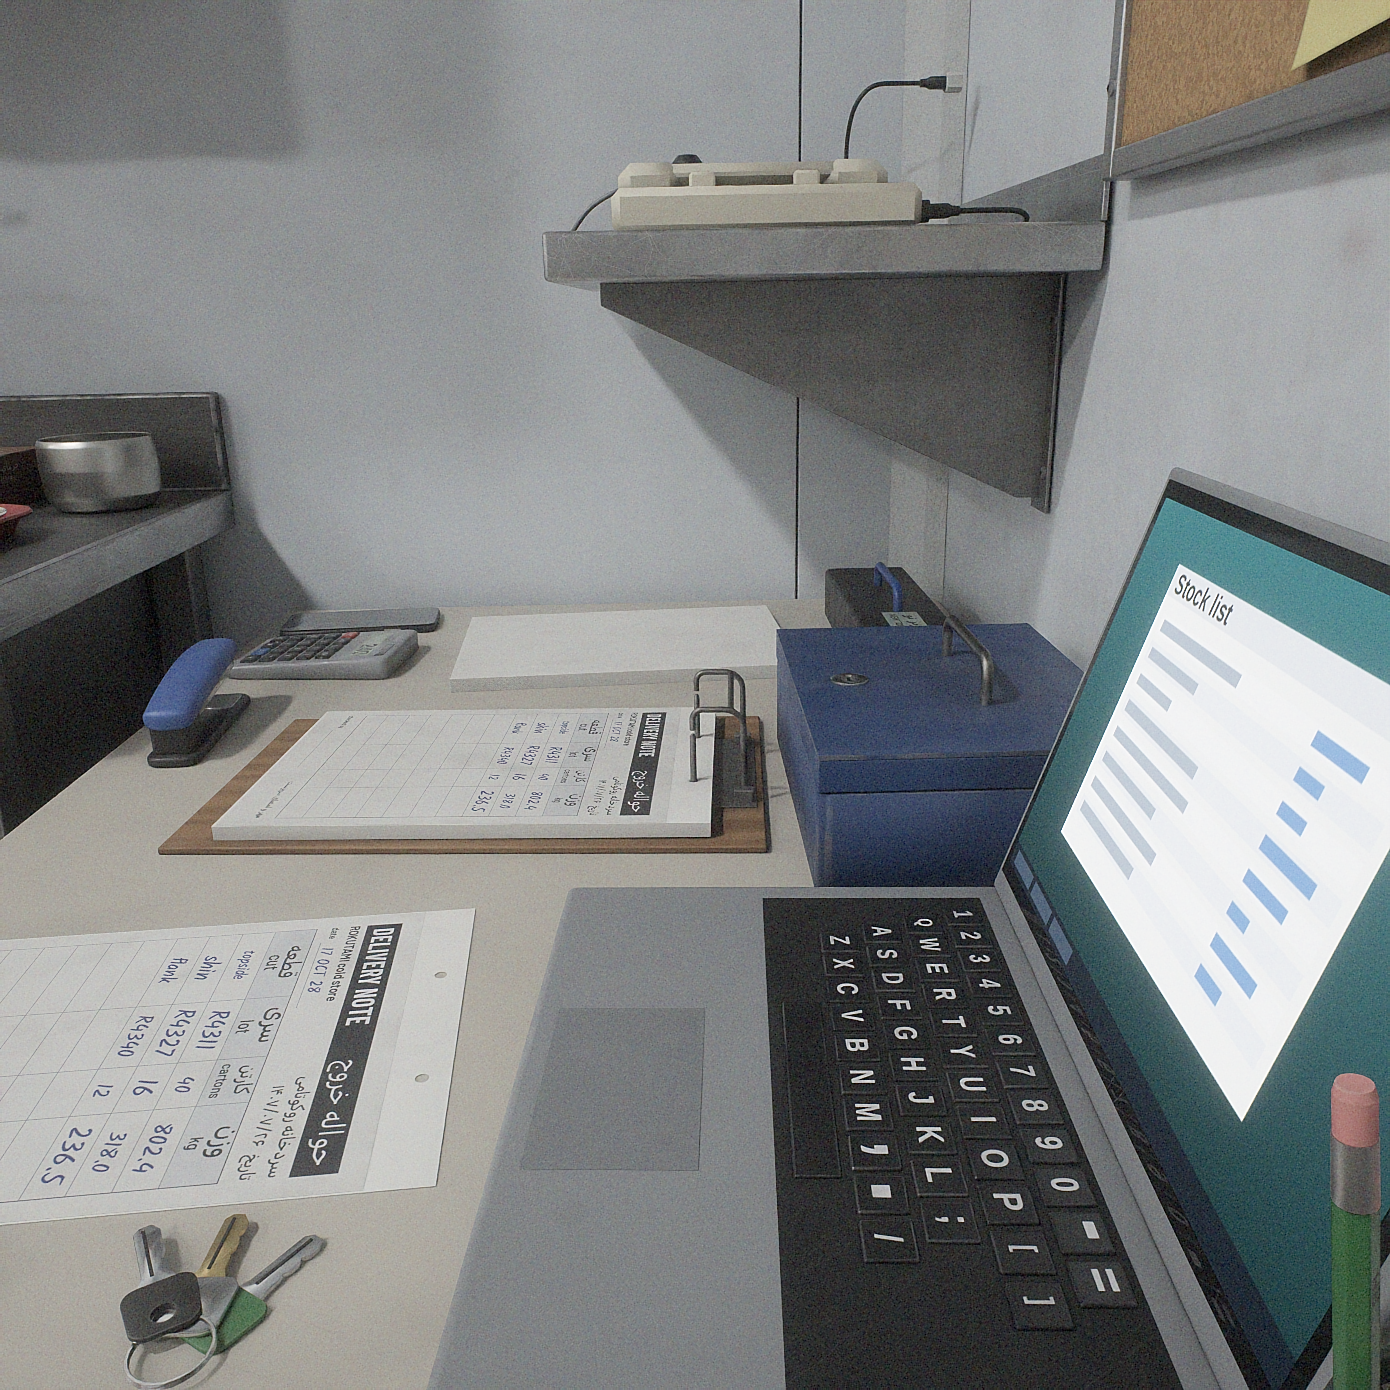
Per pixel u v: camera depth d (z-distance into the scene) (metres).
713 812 0.729
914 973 0.529
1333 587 0.383
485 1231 0.385
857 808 0.611
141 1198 0.425
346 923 0.614
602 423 1.239
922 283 0.849
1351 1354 0.210
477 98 1.143
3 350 1.206
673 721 0.860
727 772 0.788
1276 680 0.400
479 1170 0.436
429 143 1.154
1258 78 0.529
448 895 0.642
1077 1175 0.403
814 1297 0.357
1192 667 0.462
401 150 1.156
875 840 0.616
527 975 0.563
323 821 0.704
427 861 0.683
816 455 1.254
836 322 0.856
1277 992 0.349
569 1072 0.465
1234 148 0.565
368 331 1.207
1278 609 0.412
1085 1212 0.388
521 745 0.820
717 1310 0.353
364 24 1.122
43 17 1.115
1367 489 0.482
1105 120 0.758
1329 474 0.509
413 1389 0.348
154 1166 0.440
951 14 1.107
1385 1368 0.238
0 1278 0.391
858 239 0.747
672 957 0.546
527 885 0.652
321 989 0.554
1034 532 0.929
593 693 0.976
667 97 1.146
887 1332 0.344
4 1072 0.497
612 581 1.291
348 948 0.589
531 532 1.273
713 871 0.664
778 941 0.558
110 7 1.113
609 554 1.282
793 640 0.809
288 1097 0.478
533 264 1.190
